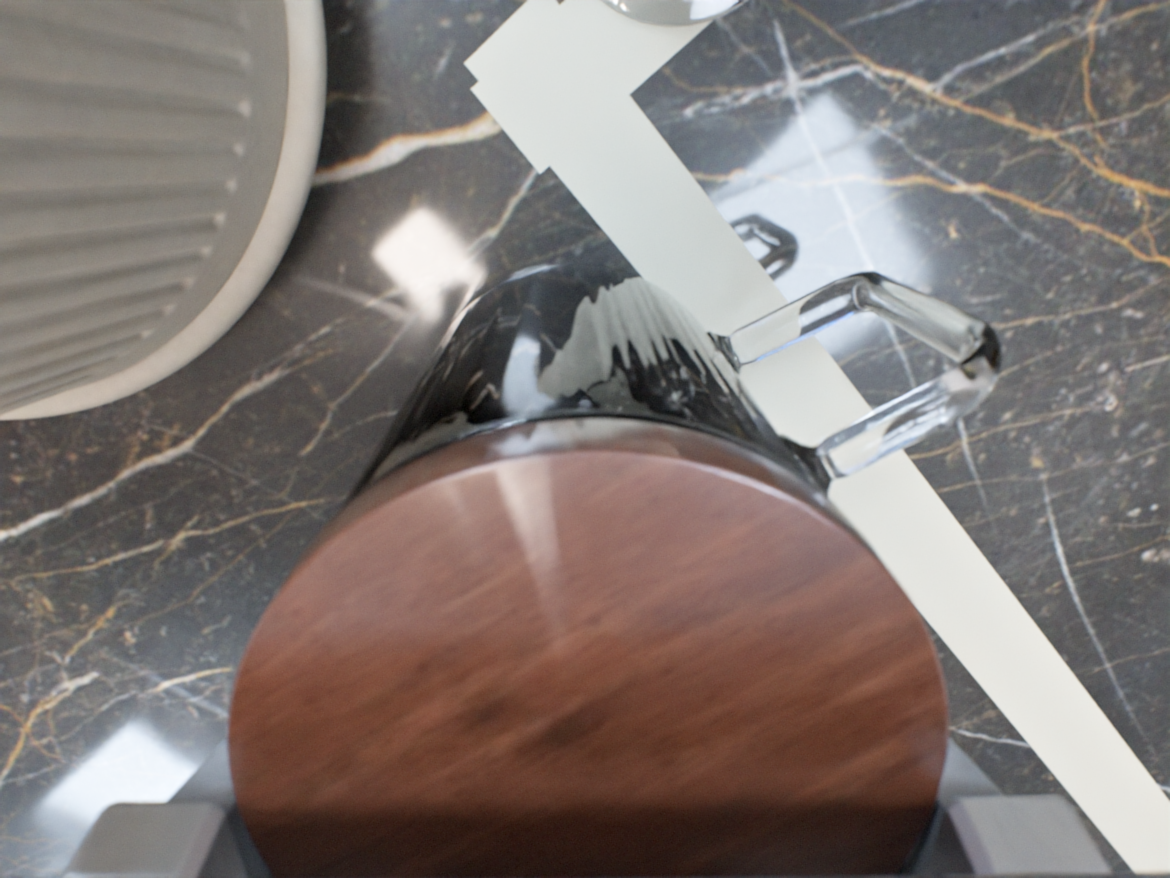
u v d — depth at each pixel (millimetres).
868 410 216
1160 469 226
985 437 220
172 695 245
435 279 201
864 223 198
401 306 203
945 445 221
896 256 201
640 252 199
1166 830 277
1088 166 195
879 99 188
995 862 87
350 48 181
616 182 193
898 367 212
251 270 171
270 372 208
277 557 229
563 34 181
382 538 82
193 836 90
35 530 223
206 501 222
